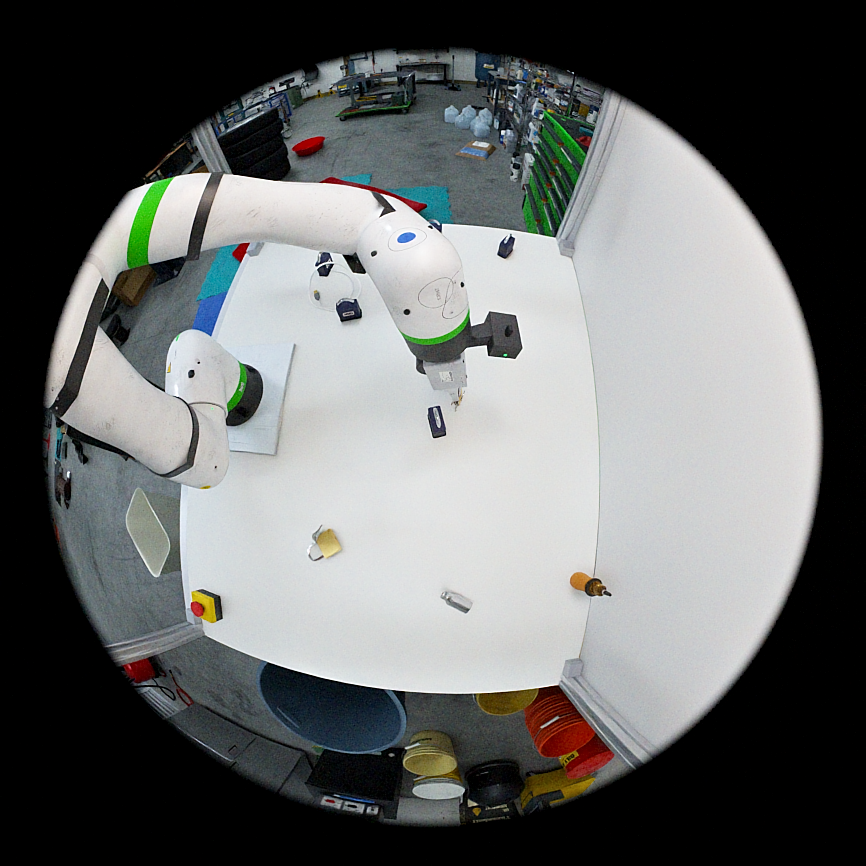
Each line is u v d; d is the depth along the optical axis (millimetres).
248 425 673
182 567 615
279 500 653
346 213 314
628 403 546
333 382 706
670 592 338
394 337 727
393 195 1853
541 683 556
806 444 107
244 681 1257
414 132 2259
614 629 466
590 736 755
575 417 685
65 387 95
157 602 1336
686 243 289
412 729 1222
